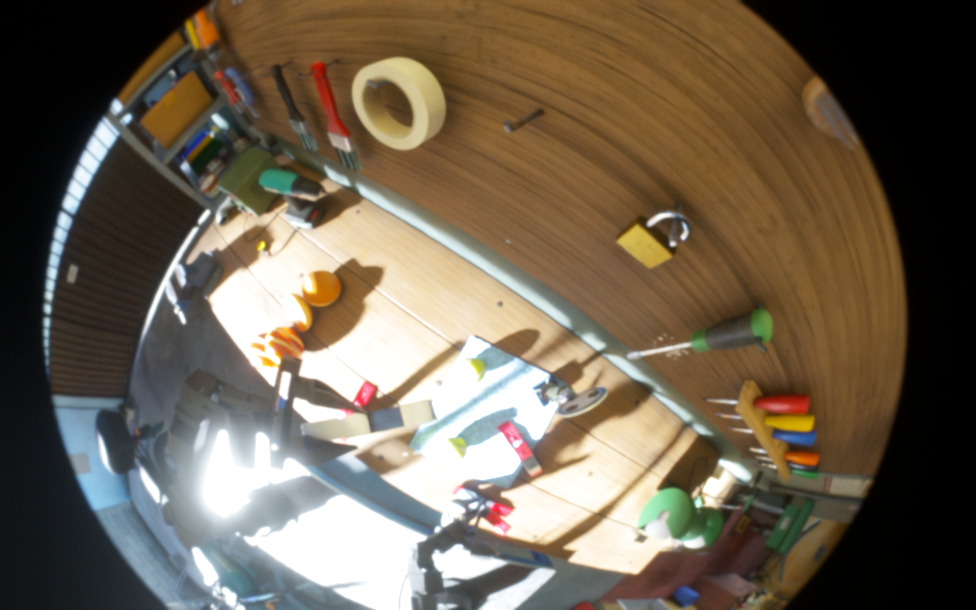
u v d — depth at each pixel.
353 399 0.568
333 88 0.226
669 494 0.498
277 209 0.645
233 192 0.469
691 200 0.145
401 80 0.148
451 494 0.557
